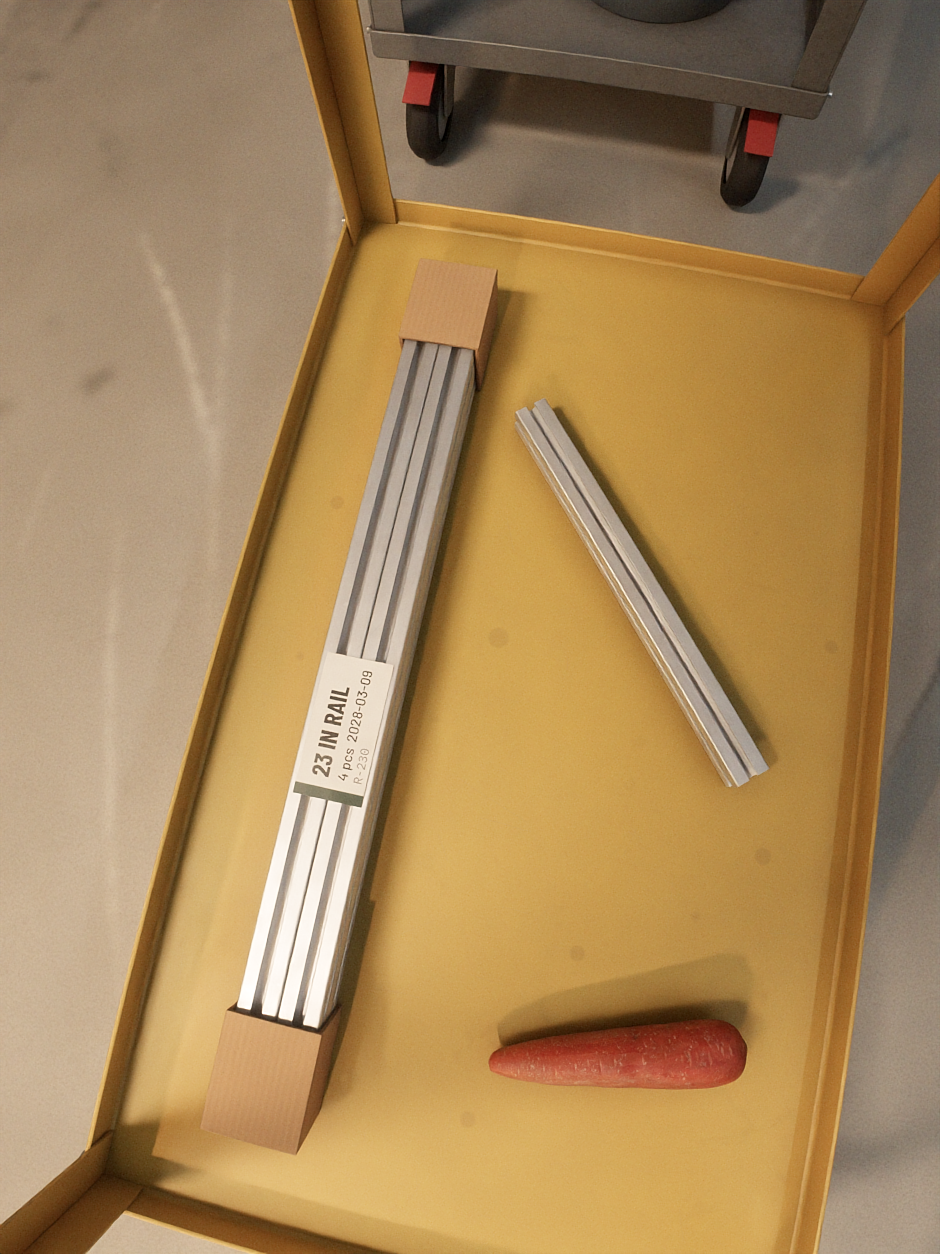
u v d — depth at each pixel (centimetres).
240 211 77.1
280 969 41.3
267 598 52.4
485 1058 44.6
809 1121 43.0
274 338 72.9
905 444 68.3
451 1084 44.2
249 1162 43.3
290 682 50.9
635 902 46.7
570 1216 42.1
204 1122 38.8
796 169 76.7
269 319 73.5
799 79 59.4
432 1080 44.3
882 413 54.7
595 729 49.5
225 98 81.5
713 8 65.1
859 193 75.8
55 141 80.9
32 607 66.5
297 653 51.3
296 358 72.2
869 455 54.0
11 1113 55.6
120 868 60.6
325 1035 41.0
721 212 75.4
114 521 68.4
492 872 47.4
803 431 54.6
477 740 49.5
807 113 62.0
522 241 59.4
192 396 71.5
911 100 79.2
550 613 51.6
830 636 50.6
